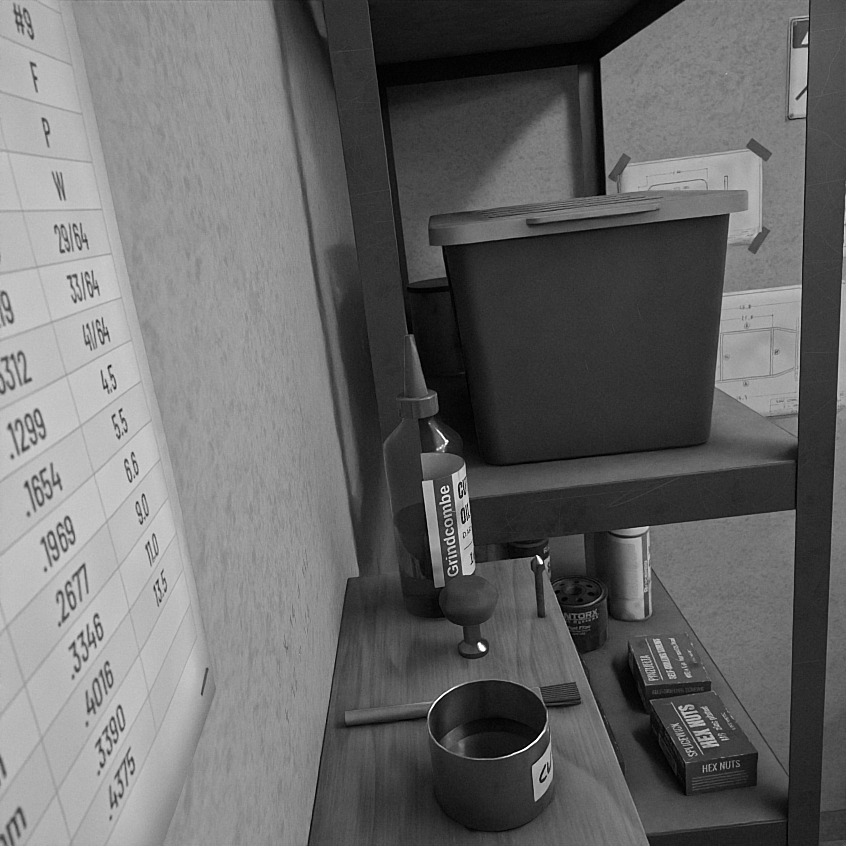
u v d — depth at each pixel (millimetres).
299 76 739
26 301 169
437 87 1426
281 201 546
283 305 505
